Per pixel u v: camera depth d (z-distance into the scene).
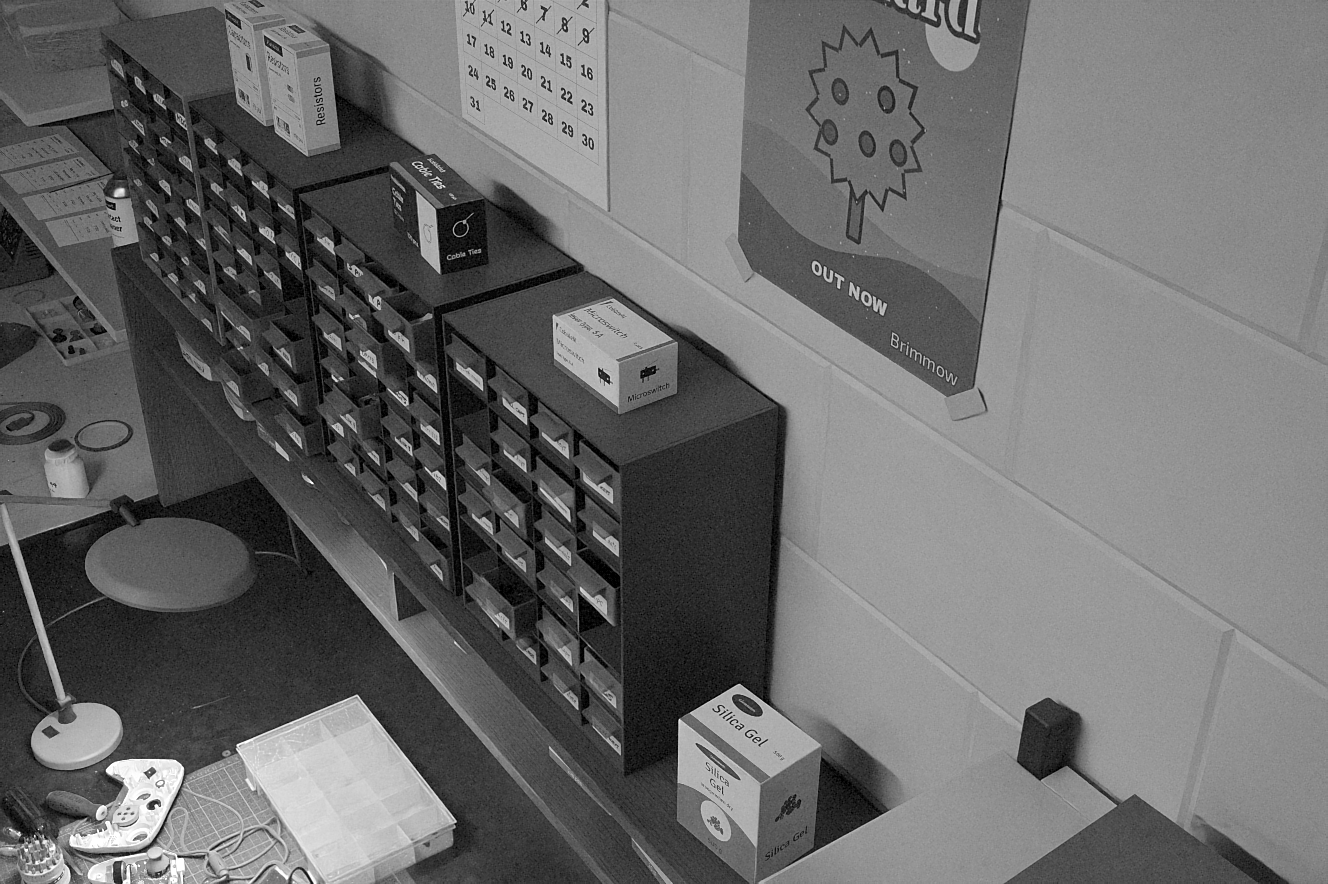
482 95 1.658
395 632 1.912
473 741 2.158
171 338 2.469
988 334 1.139
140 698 2.224
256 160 1.791
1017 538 1.181
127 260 2.333
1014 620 1.213
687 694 1.476
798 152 1.253
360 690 2.241
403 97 1.830
